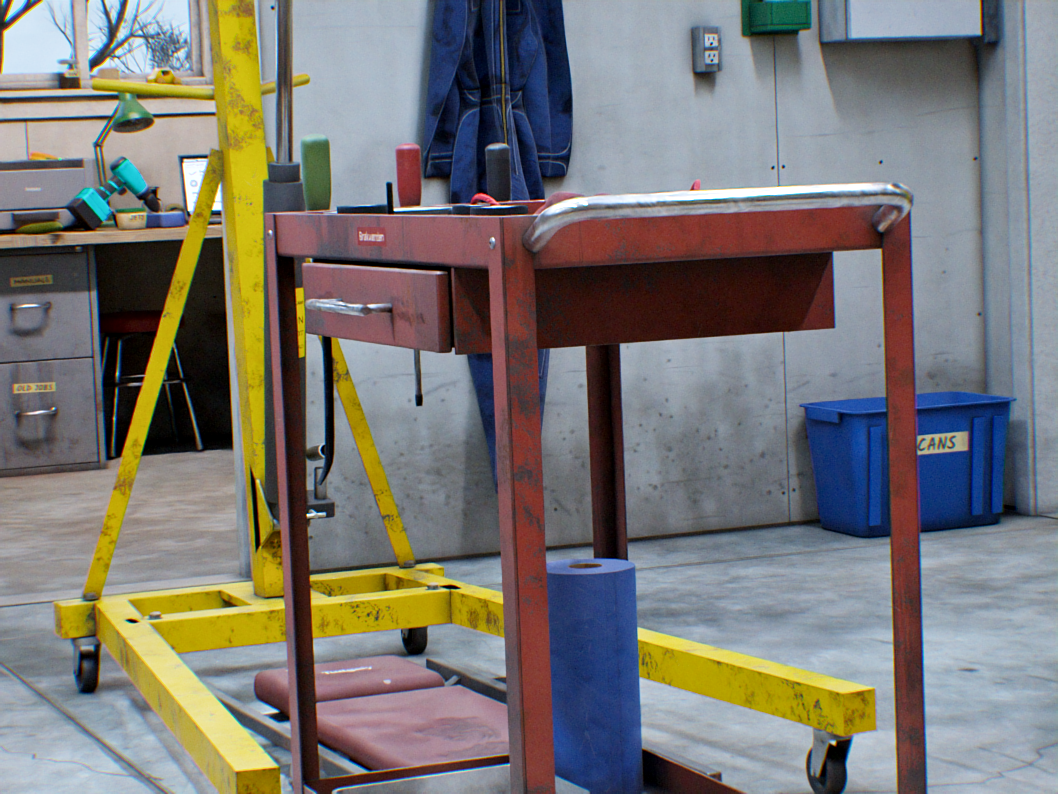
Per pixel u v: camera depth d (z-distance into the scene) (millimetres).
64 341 8201
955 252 6541
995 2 6420
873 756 3978
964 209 6542
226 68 4647
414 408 6023
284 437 3117
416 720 3929
